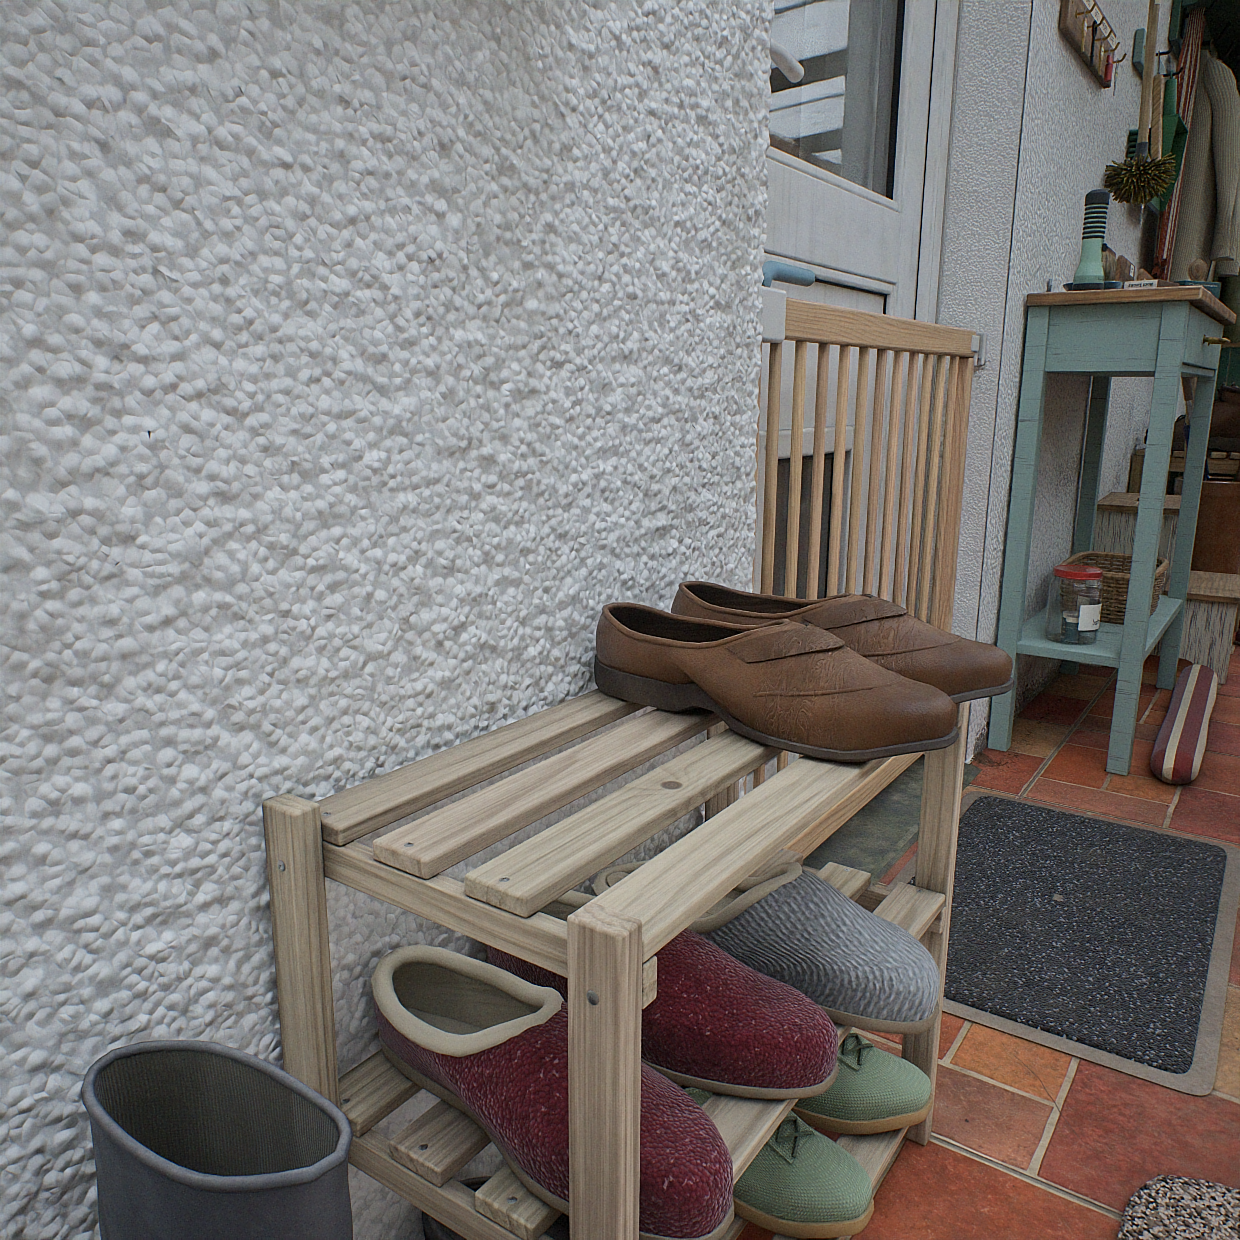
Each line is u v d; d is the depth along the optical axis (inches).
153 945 20.78
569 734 28.47
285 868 21.96
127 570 19.28
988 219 66.44
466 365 26.02
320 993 22.69
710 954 25.95
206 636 20.88
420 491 25.32
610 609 31.39
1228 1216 33.39
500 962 28.26
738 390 38.25
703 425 36.29
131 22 17.95
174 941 21.17
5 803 17.93
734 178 35.84
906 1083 33.39
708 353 36.13
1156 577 80.54
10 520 17.40
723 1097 24.44
